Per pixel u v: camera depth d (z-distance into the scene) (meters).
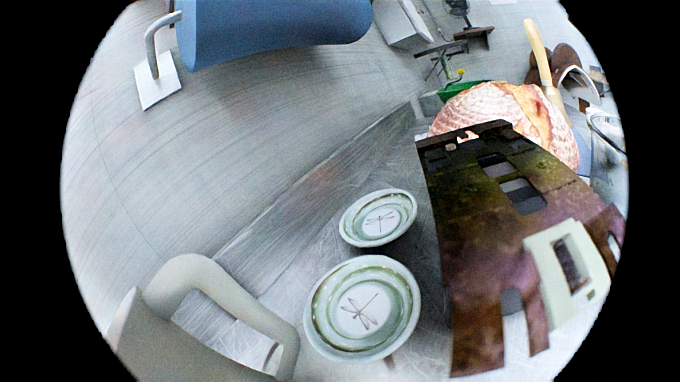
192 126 0.146
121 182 0.077
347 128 0.338
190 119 0.143
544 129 0.074
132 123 0.082
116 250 0.062
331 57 0.307
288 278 0.194
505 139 0.078
